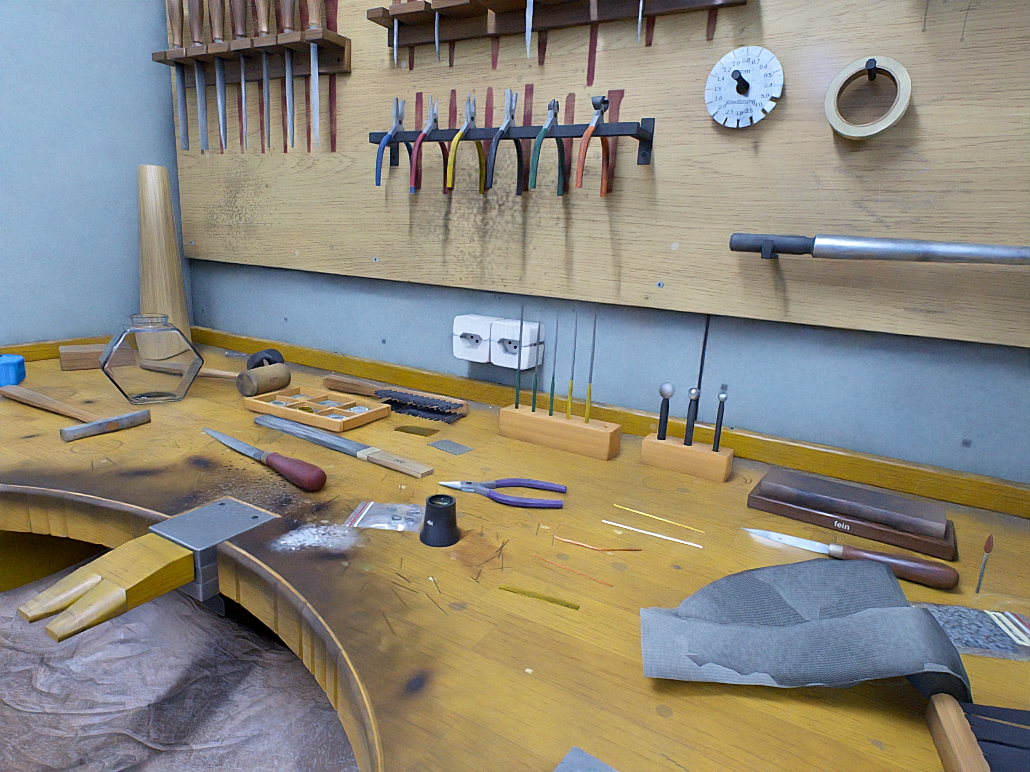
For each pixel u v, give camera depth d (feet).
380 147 2.784
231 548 1.612
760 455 2.466
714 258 2.411
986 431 2.141
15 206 3.318
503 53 2.702
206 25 3.590
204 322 4.214
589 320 2.802
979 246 1.914
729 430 2.517
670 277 2.508
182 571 1.584
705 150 2.359
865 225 2.144
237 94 3.563
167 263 3.618
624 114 2.488
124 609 1.470
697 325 2.565
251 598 1.569
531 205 2.761
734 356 2.513
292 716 1.616
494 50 2.720
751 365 2.486
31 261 3.419
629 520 1.897
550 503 1.932
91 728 1.689
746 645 1.224
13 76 3.225
